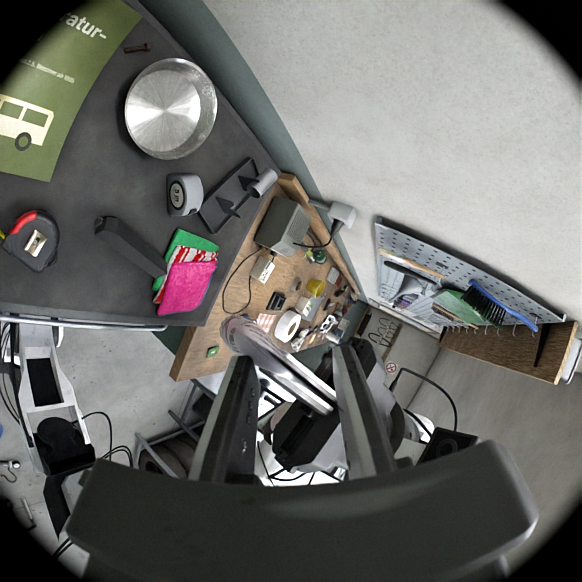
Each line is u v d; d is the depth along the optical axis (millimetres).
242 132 405
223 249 529
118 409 1471
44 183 166
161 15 154
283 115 365
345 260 1450
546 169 159
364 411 61
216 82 315
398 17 110
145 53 175
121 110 204
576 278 256
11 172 113
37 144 126
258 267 751
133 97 200
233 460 55
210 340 722
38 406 309
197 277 465
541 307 414
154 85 211
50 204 185
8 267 156
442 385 2680
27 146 117
